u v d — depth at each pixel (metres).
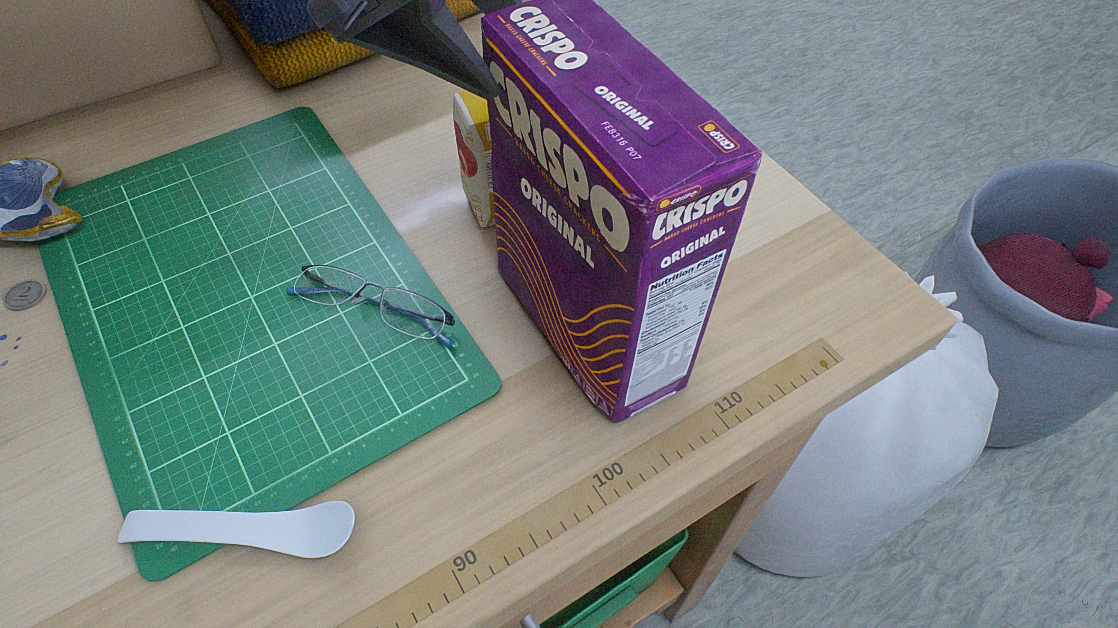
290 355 0.499
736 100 2.086
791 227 0.577
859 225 1.798
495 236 0.570
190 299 0.527
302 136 0.633
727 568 1.300
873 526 1.080
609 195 0.322
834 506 1.012
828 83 2.134
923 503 1.076
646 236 0.320
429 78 0.688
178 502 0.436
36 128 0.640
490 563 0.418
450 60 0.369
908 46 2.242
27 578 0.414
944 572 1.300
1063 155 1.951
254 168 0.608
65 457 0.457
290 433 0.464
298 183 0.598
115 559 0.420
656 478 0.451
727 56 2.210
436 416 0.471
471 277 0.545
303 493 0.440
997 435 1.349
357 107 0.662
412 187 0.601
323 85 0.680
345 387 0.484
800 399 0.484
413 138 0.637
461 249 0.561
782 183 0.607
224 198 0.587
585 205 0.356
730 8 2.364
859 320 0.523
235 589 0.410
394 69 0.696
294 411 0.473
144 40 0.646
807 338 0.514
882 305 0.531
